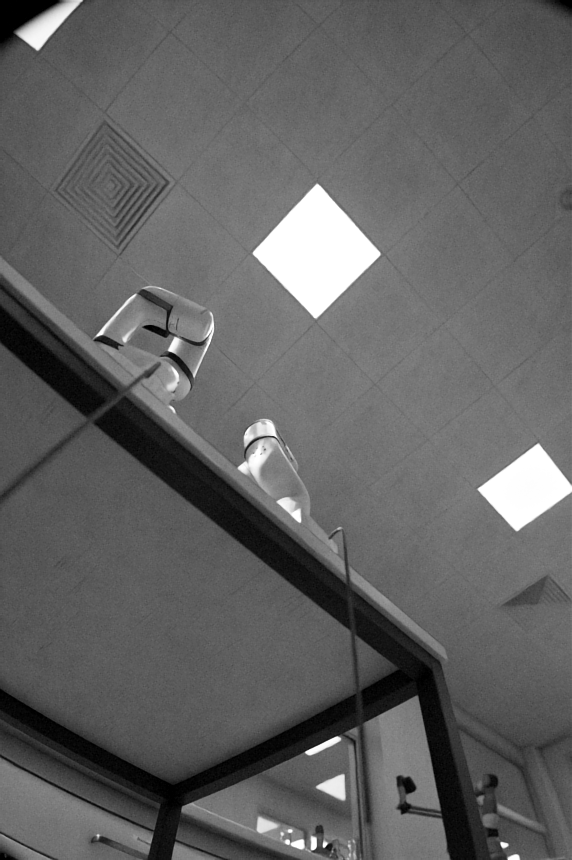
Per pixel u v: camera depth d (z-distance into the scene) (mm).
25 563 675
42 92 2305
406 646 696
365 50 2240
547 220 2617
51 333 510
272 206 2619
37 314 506
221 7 2134
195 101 2363
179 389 1011
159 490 611
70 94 2321
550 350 2978
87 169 2525
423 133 2429
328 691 796
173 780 960
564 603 4000
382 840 2503
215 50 2241
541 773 4706
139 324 906
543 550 3727
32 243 2699
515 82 2283
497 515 3571
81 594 700
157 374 770
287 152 2487
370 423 3232
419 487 3463
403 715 3504
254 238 2700
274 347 2996
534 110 2346
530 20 2110
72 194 2572
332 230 2674
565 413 3178
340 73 2297
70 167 2506
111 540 650
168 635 737
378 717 3246
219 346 2997
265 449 900
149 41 2208
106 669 782
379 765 2933
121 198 2610
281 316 2907
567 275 2758
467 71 2271
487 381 3083
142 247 2722
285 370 3065
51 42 2169
